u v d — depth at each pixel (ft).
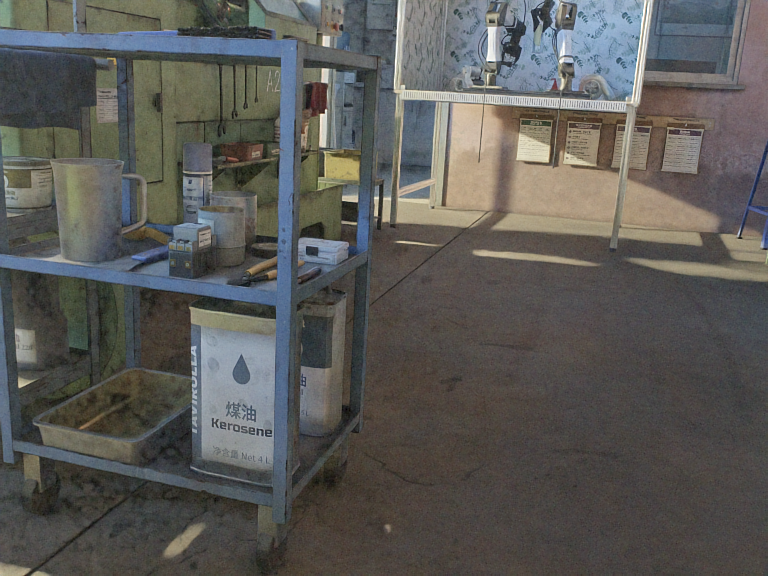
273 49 3.356
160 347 7.468
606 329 8.906
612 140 16.695
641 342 8.488
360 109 28.298
